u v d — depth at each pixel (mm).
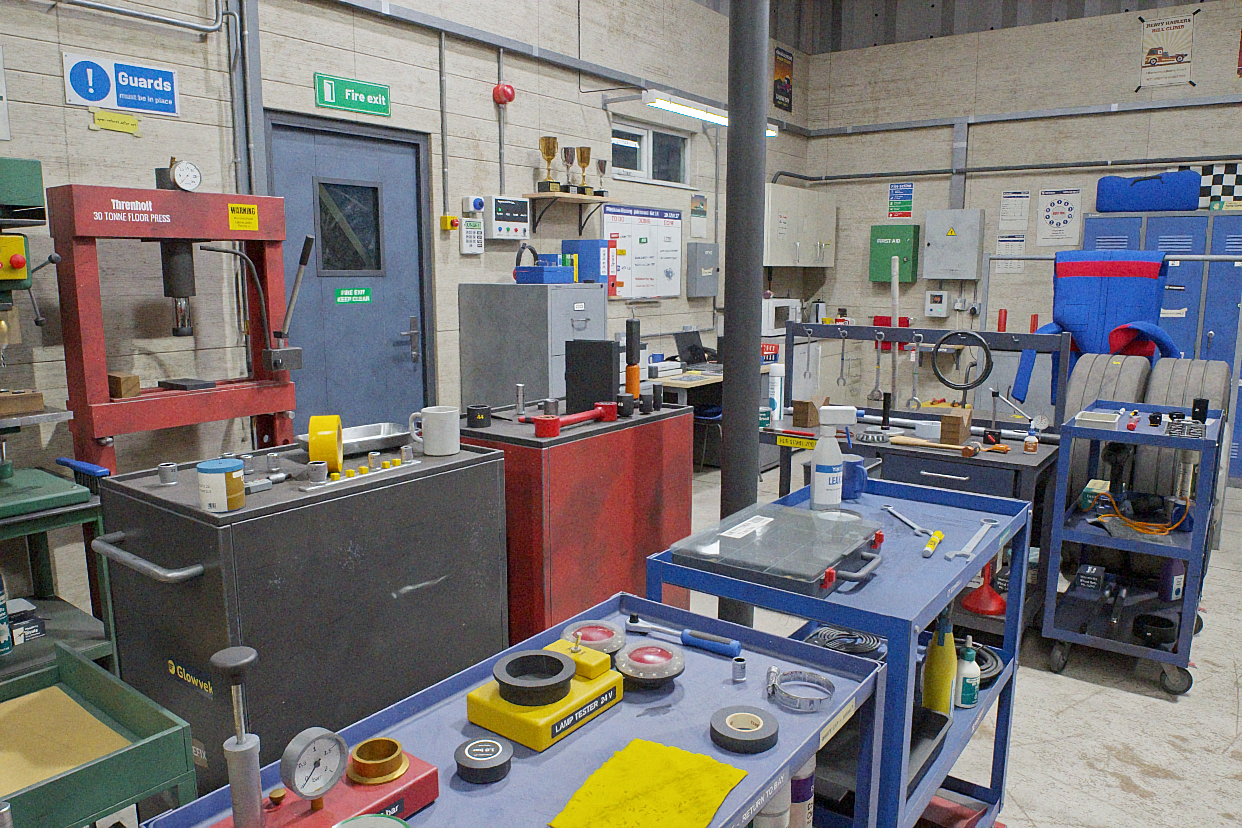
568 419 2140
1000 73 6521
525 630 2062
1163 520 3152
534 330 4171
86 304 2728
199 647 1443
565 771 1002
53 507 2427
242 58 3387
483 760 976
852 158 7296
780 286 7366
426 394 4398
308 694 1511
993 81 6558
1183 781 2353
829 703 1148
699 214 6217
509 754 992
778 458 6125
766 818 1127
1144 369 3829
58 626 2691
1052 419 6214
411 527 1665
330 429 1641
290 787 826
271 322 3260
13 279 2336
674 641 1357
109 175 3049
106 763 1225
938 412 4815
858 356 7432
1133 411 3308
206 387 3057
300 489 1555
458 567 1777
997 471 2975
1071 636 2959
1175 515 3033
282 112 3593
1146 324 4329
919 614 1296
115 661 2606
